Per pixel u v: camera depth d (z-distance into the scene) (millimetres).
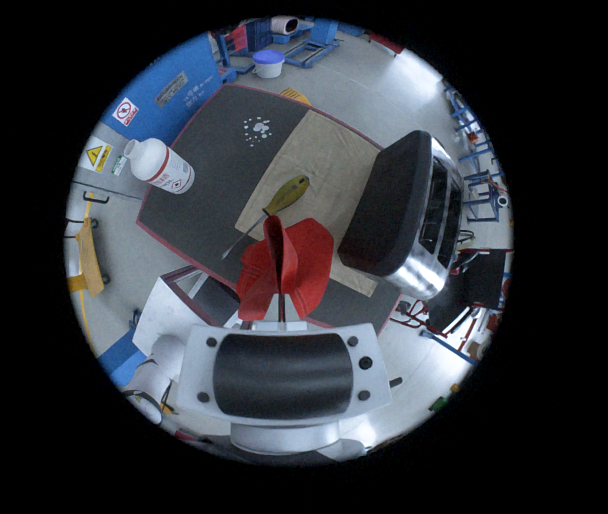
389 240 177
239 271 320
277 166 317
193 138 300
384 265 174
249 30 668
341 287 337
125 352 662
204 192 309
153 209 299
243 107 306
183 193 305
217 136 305
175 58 176
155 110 288
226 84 300
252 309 184
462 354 739
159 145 167
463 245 719
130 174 349
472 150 1069
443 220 159
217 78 418
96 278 854
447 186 159
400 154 213
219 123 303
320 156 323
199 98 432
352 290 339
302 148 319
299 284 272
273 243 248
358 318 343
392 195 204
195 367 59
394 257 164
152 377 235
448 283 749
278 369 50
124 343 729
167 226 304
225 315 923
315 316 335
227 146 308
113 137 198
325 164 324
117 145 230
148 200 296
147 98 222
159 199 299
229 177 312
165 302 440
